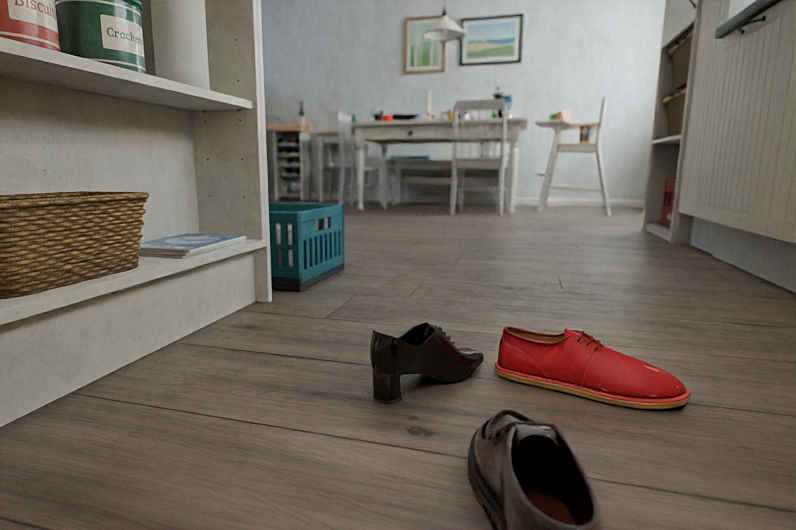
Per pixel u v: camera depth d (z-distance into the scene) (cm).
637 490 55.0
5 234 66.6
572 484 48.7
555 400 76.4
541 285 152.6
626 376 74.9
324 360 92.0
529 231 287.5
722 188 183.1
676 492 54.7
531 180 507.6
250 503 52.6
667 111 282.6
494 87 501.6
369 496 53.8
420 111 526.6
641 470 58.6
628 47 462.5
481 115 509.9
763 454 62.1
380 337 73.2
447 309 126.0
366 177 556.3
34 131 86.0
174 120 120.4
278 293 141.6
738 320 117.7
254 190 125.3
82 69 74.4
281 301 133.0
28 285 70.8
